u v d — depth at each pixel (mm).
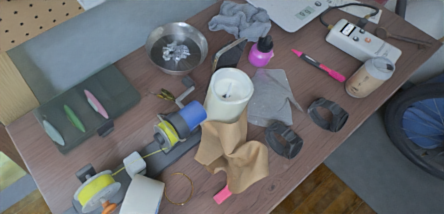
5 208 1253
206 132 608
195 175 609
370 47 728
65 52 769
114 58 925
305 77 731
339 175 1319
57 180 604
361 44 733
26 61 707
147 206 466
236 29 766
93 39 802
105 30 806
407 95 1183
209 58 761
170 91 711
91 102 677
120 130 659
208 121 606
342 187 1297
